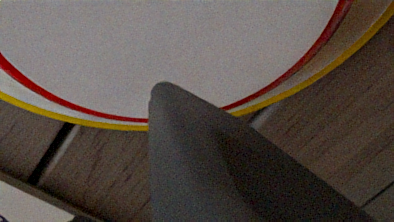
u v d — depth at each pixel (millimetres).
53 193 327
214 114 62
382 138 317
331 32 201
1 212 322
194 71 206
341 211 56
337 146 318
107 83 206
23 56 194
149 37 193
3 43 190
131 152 309
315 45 203
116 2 182
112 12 185
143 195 336
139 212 348
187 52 199
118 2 183
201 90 212
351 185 1629
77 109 216
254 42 199
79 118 274
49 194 324
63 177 318
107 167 316
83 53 196
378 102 296
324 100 292
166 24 190
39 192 320
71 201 334
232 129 60
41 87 205
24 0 179
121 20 187
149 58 200
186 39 195
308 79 269
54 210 325
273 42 199
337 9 193
